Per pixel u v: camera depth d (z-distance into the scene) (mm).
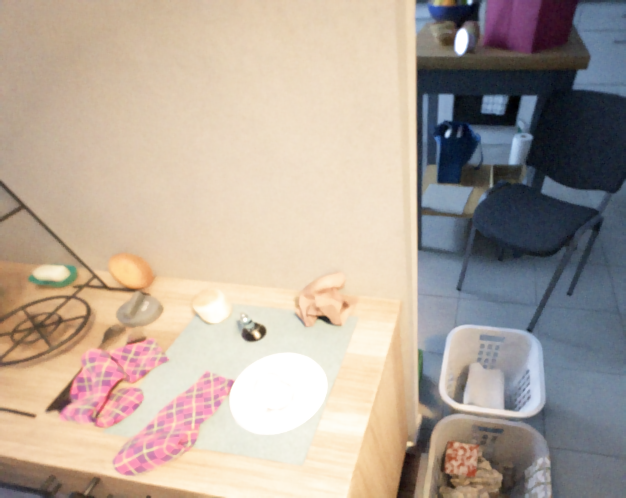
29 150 507
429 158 2204
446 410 1410
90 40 378
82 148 489
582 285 1851
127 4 346
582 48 1304
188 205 539
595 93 1263
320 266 597
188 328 595
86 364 495
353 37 337
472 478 1121
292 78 374
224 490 425
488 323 1702
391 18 321
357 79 365
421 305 1797
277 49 355
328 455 448
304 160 447
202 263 644
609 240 2094
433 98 1934
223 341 573
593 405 1401
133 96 418
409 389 908
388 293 623
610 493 1188
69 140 482
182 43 365
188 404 480
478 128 2935
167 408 477
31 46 393
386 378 627
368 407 490
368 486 598
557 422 1360
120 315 597
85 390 502
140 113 434
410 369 831
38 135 484
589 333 1640
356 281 612
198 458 451
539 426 1352
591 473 1233
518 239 1361
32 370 553
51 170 529
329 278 565
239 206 524
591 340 1613
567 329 1660
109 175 518
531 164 1525
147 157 483
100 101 430
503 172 2136
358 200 481
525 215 1413
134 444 427
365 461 544
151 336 591
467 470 1117
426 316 1746
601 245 2068
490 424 1075
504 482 1162
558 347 1594
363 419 479
